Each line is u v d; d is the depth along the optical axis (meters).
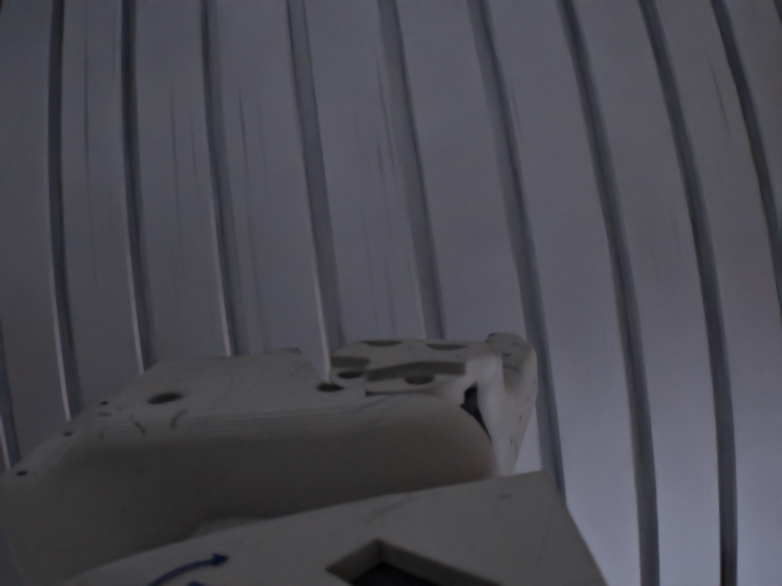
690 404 0.248
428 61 0.257
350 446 0.059
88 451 0.059
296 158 0.257
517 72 0.256
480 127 0.255
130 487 0.060
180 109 0.259
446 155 0.255
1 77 0.263
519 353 0.122
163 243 0.257
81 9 0.263
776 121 0.252
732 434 0.247
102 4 0.263
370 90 0.257
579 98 0.256
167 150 0.259
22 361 0.256
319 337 0.253
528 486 0.053
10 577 0.252
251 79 0.259
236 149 0.258
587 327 0.251
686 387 0.248
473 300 0.252
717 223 0.251
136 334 0.256
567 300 0.251
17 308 0.257
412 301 0.253
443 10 0.258
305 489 0.060
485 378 0.088
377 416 0.059
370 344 0.085
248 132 0.258
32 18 0.264
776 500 0.245
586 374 0.250
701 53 0.254
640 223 0.252
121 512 0.061
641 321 0.250
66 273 0.270
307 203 0.257
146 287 0.268
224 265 0.264
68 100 0.261
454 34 0.258
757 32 0.254
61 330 0.260
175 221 0.257
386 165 0.256
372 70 0.258
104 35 0.262
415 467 0.060
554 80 0.256
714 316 0.255
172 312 0.255
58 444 0.073
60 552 0.062
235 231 0.256
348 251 0.254
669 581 0.245
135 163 0.271
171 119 0.259
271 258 0.255
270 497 0.060
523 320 0.253
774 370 0.247
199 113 0.259
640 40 0.255
